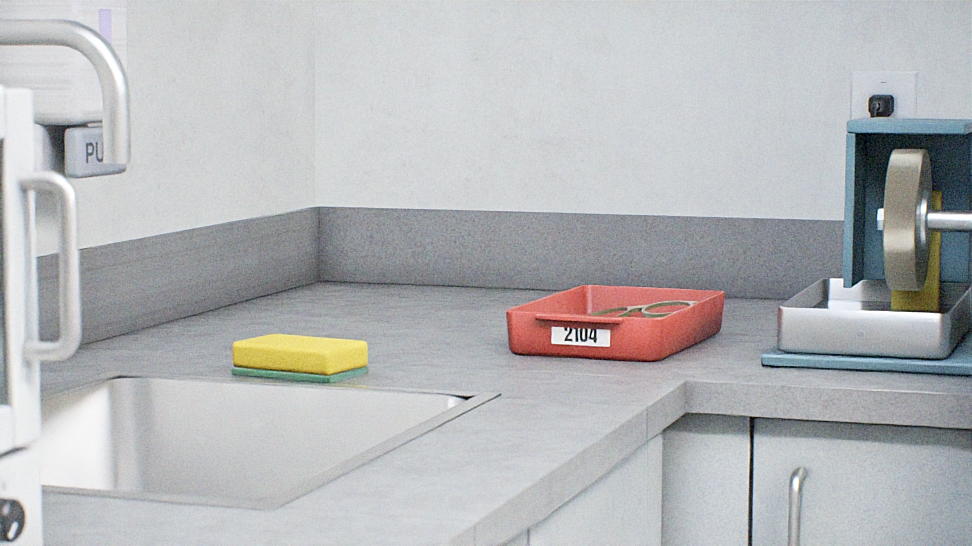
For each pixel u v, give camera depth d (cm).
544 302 214.8
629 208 256.7
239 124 246.8
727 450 191.6
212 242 238.8
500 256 261.7
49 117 191.4
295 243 261.7
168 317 229.0
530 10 257.7
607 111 256.1
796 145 249.2
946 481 185.4
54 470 180.0
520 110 259.7
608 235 256.9
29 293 118.9
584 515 165.6
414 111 264.2
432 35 262.2
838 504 188.7
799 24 247.3
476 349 208.6
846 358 195.1
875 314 194.5
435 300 249.6
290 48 260.2
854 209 208.4
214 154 240.6
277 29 256.1
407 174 265.5
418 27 262.7
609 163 256.8
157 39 225.9
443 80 262.4
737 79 250.5
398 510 135.4
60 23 162.5
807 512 189.7
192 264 234.1
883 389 184.2
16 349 117.7
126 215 220.8
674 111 253.4
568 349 202.3
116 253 216.9
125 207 220.5
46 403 178.3
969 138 211.8
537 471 148.1
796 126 248.9
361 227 267.3
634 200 256.3
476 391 182.9
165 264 227.8
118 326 218.0
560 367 196.9
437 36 262.0
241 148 247.6
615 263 257.0
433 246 264.4
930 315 192.9
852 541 188.7
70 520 132.1
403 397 182.1
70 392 182.3
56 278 205.3
